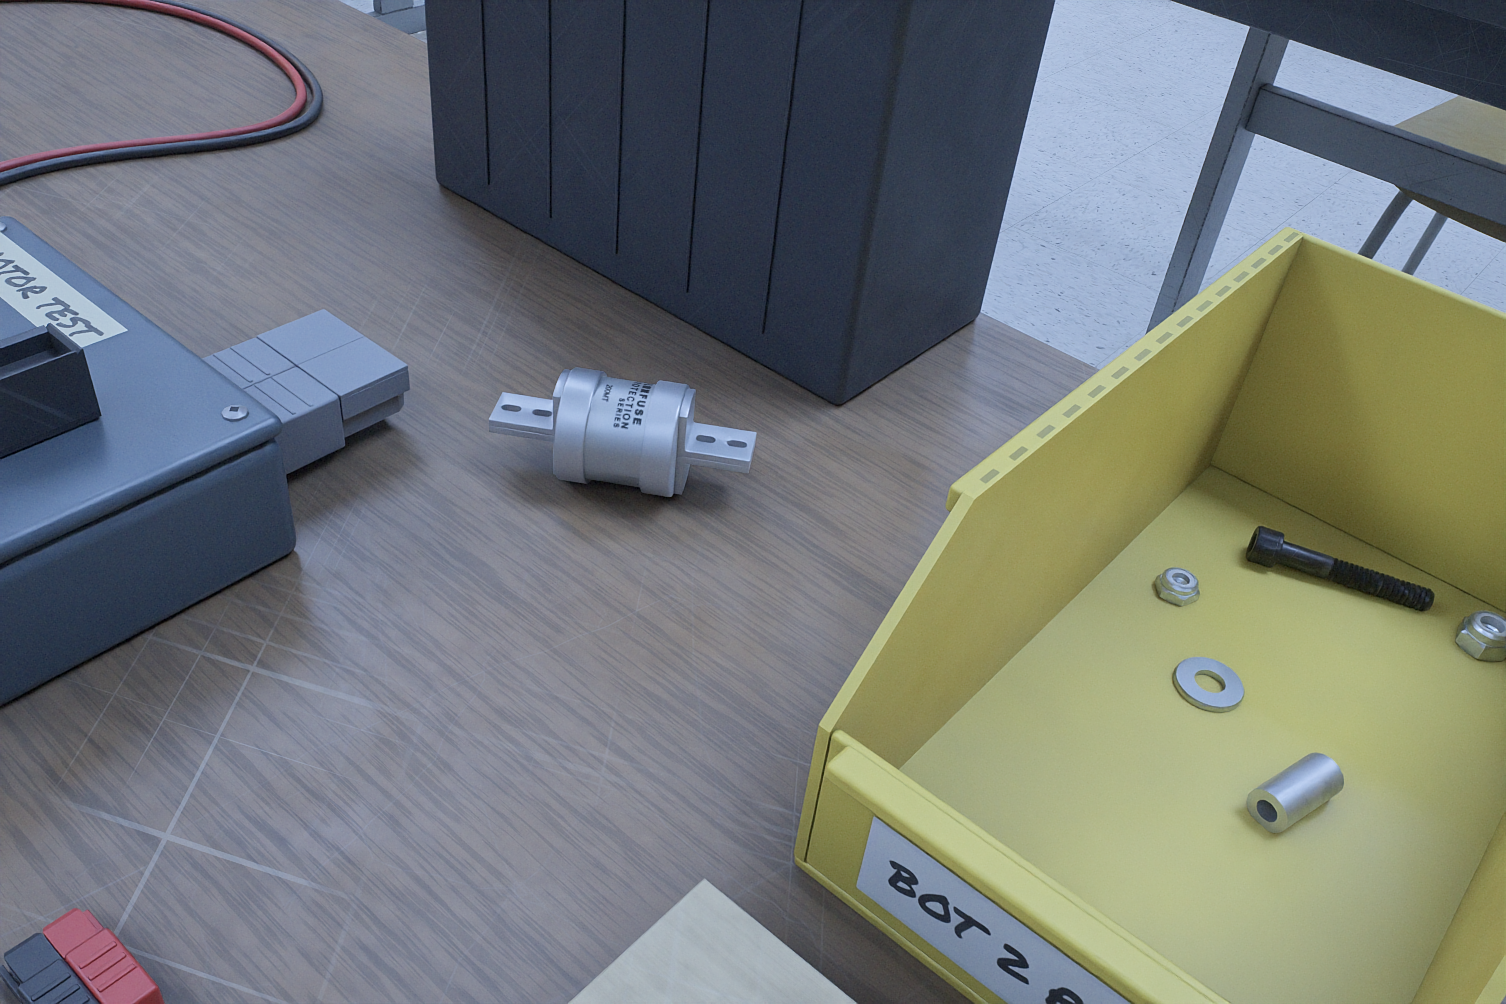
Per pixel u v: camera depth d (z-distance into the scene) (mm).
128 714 264
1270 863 259
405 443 340
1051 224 2126
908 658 238
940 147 342
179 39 528
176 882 236
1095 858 256
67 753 255
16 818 243
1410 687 302
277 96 495
